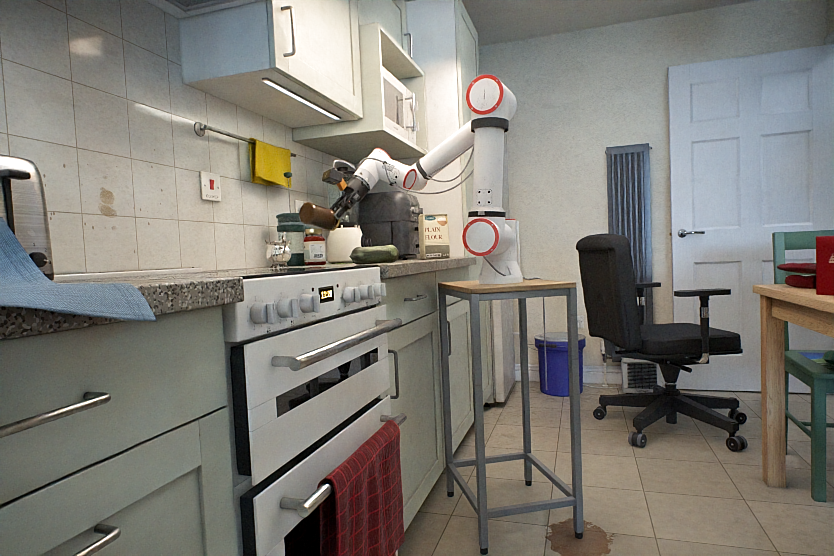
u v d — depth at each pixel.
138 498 0.632
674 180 3.188
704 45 3.205
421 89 2.508
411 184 1.802
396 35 2.404
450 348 1.983
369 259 1.506
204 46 1.483
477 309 1.542
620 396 2.707
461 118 2.479
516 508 1.593
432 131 2.523
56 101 1.145
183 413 0.707
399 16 2.453
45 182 1.116
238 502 0.831
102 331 0.592
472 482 2.082
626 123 3.363
